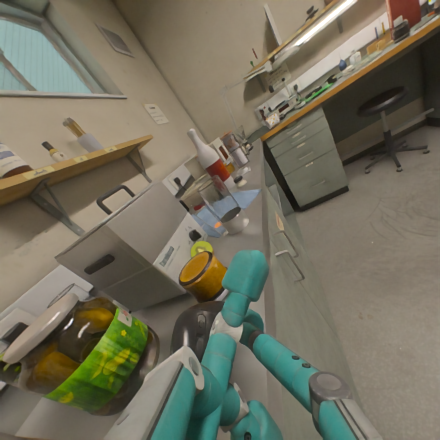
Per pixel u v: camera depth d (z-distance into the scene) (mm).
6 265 454
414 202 1231
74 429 288
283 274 486
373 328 859
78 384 219
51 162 636
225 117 1945
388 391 695
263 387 187
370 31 1462
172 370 51
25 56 852
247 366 211
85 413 300
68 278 508
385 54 1123
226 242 464
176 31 1615
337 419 55
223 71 1734
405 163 1556
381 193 1457
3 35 807
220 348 82
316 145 1462
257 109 1828
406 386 679
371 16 1449
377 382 727
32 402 397
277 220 733
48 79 902
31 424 360
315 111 1339
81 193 679
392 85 1618
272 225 620
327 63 1593
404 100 1666
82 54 1056
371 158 1871
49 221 563
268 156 2119
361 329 882
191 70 1756
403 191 1350
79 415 304
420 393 651
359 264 1127
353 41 1503
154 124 1305
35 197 553
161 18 1580
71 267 367
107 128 917
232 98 1845
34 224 530
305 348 393
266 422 93
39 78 865
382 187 1499
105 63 1120
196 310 243
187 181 1364
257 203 535
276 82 1735
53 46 1005
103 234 306
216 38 1613
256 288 97
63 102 771
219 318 91
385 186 1489
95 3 1309
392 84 1614
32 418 372
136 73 1389
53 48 1003
